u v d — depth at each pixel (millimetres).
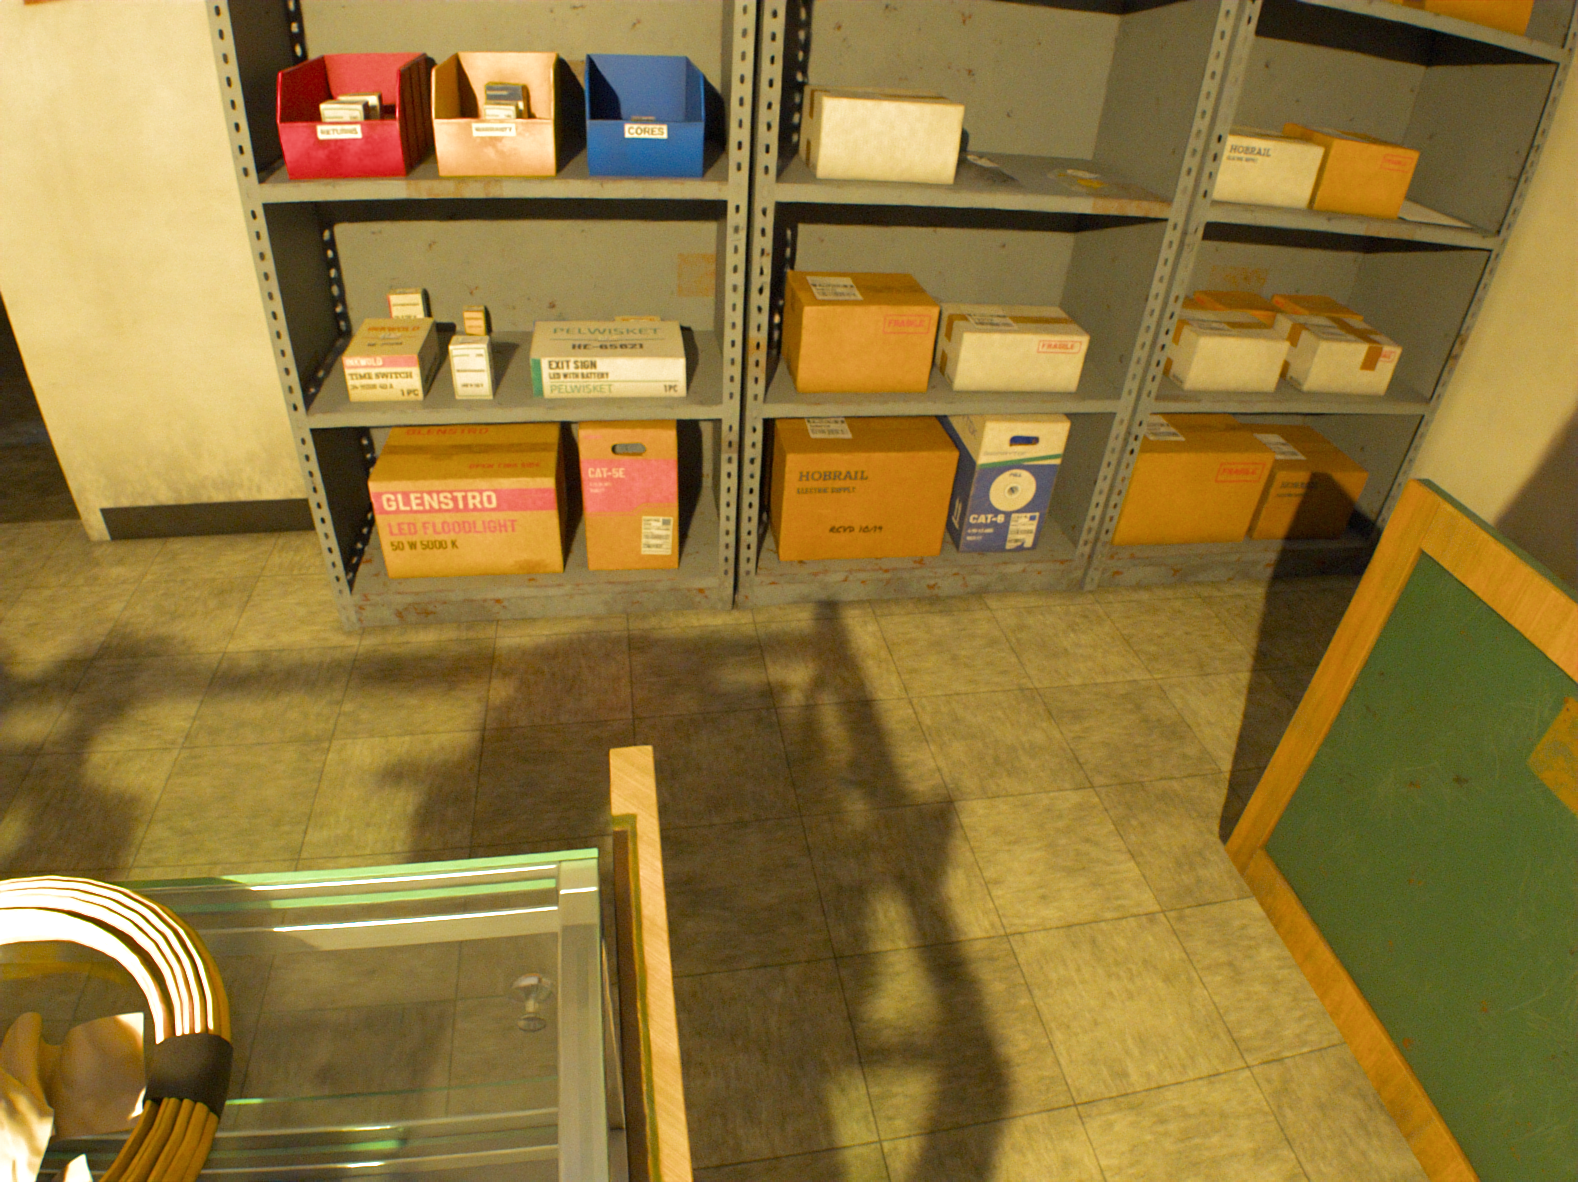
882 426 2284
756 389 1951
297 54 1796
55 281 1950
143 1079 376
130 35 1705
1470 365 2246
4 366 3235
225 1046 383
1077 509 2426
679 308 2276
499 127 1590
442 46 1846
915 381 2062
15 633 2012
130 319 2039
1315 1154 1273
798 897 1612
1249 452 2355
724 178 1726
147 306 2031
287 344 1716
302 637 2086
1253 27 1679
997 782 1869
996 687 2110
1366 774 1311
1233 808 1848
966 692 2089
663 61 1892
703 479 2569
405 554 2091
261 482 2342
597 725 1924
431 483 1999
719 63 1969
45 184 1828
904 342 2004
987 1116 1315
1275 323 2362
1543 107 1895
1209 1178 1246
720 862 1662
